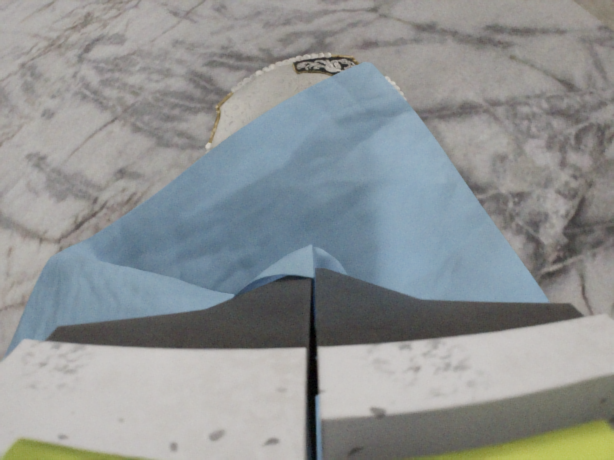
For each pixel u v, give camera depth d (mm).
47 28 271
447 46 221
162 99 228
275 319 56
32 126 237
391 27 229
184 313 62
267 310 62
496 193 190
